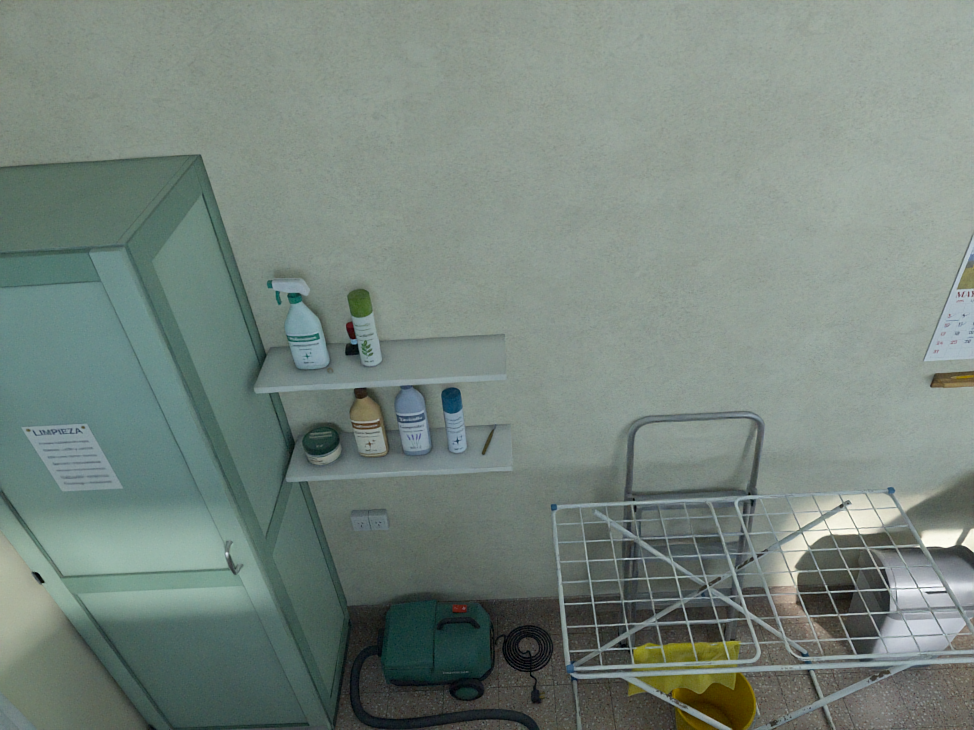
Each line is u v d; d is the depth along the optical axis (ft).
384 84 5.091
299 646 7.039
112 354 4.731
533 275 6.085
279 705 7.678
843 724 7.868
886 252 5.986
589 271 6.067
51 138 5.304
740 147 5.409
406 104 5.180
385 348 6.384
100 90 5.094
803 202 5.696
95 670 7.060
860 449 7.432
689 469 7.589
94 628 6.673
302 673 7.218
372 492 7.754
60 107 5.165
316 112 5.209
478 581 8.778
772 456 7.481
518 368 6.711
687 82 5.108
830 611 8.952
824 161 5.486
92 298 4.459
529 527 8.151
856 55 5.007
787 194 5.651
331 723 8.026
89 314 4.532
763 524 8.167
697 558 7.852
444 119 5.251
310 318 5.919
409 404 6.462
